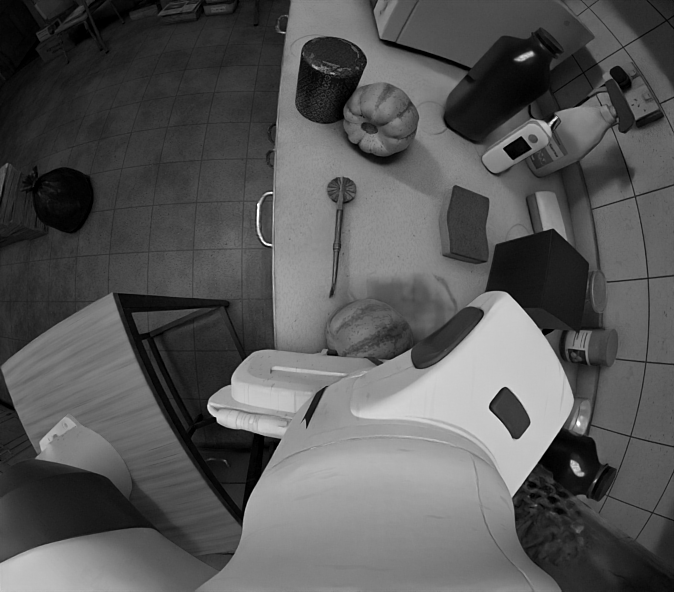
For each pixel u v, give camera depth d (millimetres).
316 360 194
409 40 338
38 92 798
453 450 57
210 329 1105
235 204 1159
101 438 263
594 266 382
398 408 70
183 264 1094
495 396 73
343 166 327
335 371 175
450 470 50
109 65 990
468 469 51
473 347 75
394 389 76
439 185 356
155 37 1068
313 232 313
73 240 959
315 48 229
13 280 821
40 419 232
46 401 242
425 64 375
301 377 167
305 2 336
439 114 369
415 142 353
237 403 144
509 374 74
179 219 1098
